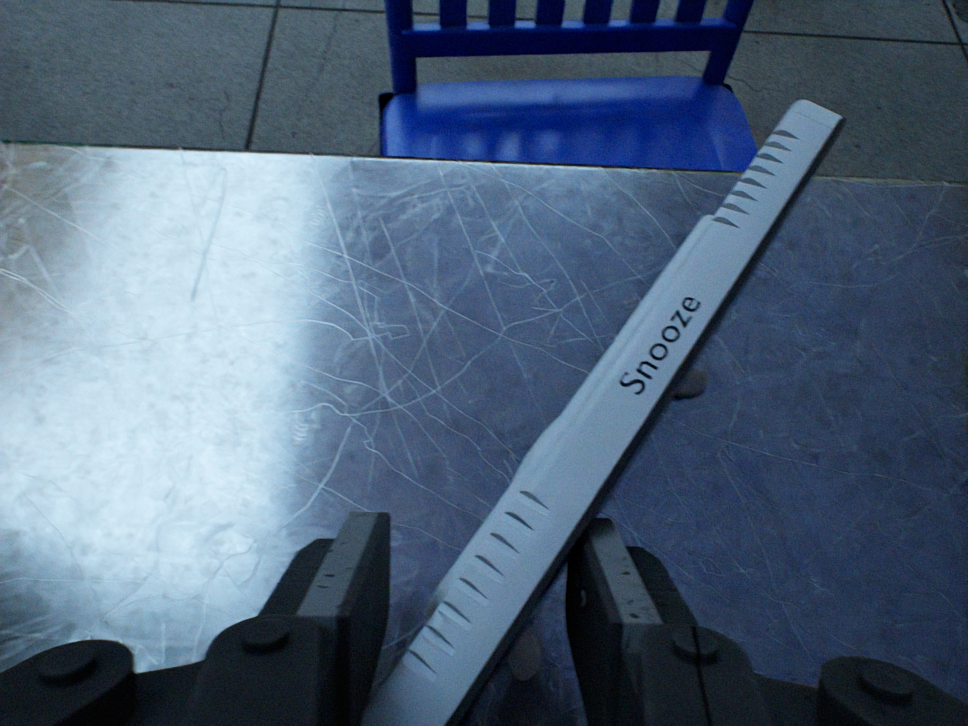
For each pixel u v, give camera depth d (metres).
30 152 0.239
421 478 0.196
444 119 0.658
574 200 0.242
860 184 0.253
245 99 1.177
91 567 0.181
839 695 0.067
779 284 0.232
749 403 0.212
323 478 0.195
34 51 1.199
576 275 0.229
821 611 0.186
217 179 0.238
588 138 0.658
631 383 0.113
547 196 0.243
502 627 0.095
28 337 0.208
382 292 0.222
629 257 0.233
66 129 1.128
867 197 0.251
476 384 0.210
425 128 0.651
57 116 1.139
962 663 0.183
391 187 0.241
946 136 1.232
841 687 0.068
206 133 1.140
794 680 0.179
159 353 0.209
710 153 0.658
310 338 0.214
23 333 0.209
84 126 1.133
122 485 0.191
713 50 0.660
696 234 0.155
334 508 0.191
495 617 0.096
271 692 0.064
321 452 0.198
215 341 0.211
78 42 1.214
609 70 1.256
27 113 1.138
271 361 0.209
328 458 0.197
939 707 0.065
